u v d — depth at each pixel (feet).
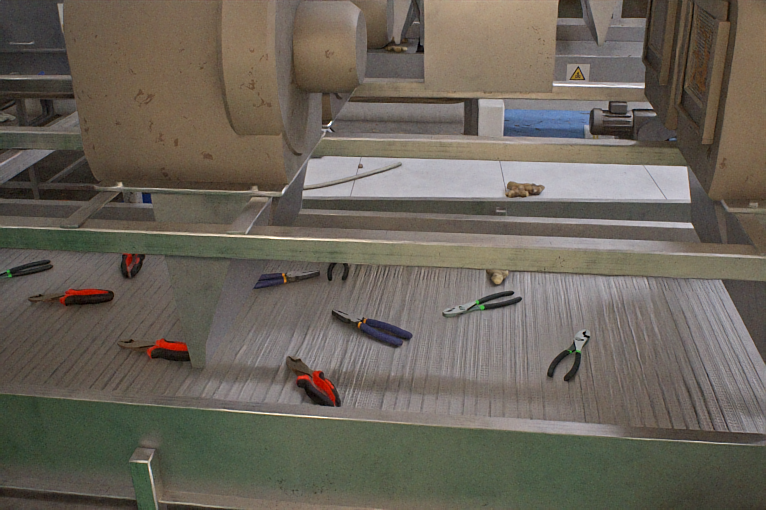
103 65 4.147
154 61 4.102
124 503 8.674
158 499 4.857
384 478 4.679
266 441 4.681
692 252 3.601
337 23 4.202
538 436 4.411
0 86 7.126
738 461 4.308
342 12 4.229
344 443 4.610
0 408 4.859
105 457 4.907
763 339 4.626
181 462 4.839
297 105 4.392
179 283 4.635
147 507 4.853
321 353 5.523
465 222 6.944
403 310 6.046
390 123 21.727
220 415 4.646
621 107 13.146
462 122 21.703
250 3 3.883
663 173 10.887
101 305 6.192
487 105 11.554
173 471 4.878
